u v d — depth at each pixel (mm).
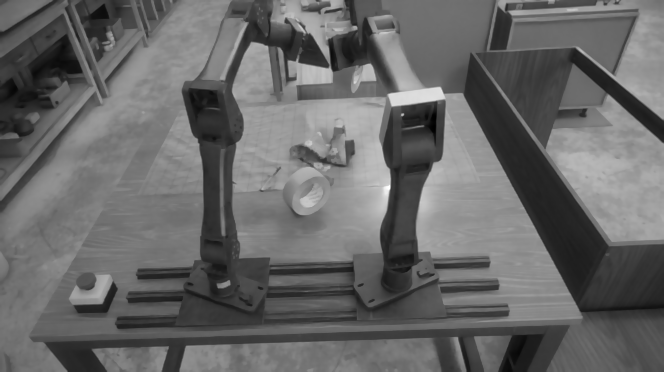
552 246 1630
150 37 5085
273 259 1097
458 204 1224
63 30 3338
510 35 2833
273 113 1674
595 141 3033
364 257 1053
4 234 2578
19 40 2819
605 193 2609
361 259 1048
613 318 1447
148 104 3779
